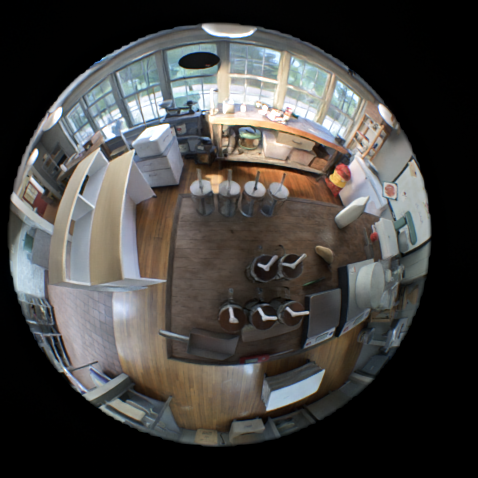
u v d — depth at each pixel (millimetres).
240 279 464
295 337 367
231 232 528
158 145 1058
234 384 838
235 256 495
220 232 528
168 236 1491
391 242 386
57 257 342
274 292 442
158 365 925
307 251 493
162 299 1243
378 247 470
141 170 1335
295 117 1143
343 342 857
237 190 422
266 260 342
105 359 801
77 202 566
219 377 892
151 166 1300
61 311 931
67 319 909
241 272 473
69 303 1058
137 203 1662
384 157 551
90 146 1175
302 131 1013
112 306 1169
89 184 831
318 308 360
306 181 1792
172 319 412
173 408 551
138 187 1384
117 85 560
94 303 1150
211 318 416
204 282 463
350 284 349
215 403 674
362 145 938
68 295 1112
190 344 368
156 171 1388
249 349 365
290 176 1815
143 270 1351
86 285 497
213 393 772
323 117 1103
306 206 571
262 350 360
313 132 1025
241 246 507
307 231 524
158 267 1366
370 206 933
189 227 538
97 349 847
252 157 1614
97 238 624
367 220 547
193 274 473
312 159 1477
